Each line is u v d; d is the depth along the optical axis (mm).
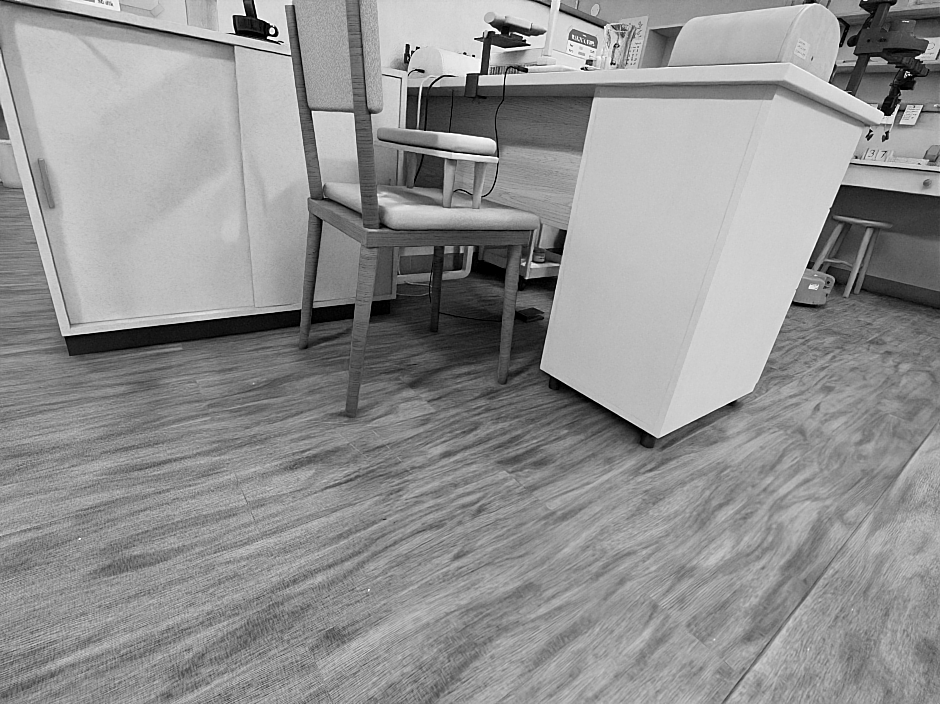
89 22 932
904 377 1675
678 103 863
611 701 557
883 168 2495
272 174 1229
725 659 622
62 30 914
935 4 2482
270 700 518
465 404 1154
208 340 1315
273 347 1321
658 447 1075
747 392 1273
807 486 1001
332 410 1063
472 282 2170
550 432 1082
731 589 729
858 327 2223
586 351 1135
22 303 1400
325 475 863
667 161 898
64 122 967
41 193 989
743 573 761
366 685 543
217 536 711
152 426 936
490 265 2402
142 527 710
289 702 518
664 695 571
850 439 1212
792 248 1051
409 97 1801
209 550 686
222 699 513
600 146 1009
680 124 866
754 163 789
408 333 1526
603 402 1120
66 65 936
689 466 1020
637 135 937
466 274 2225
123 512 731
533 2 1957
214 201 1189
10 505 718
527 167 1379
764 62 741
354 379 1007
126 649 548
